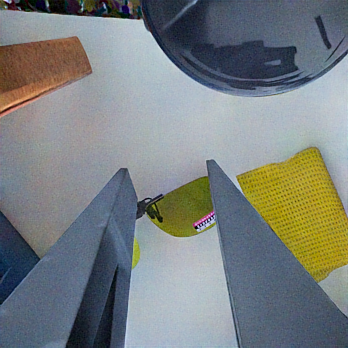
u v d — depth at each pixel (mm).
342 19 115
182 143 374
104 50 357
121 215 98
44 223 397
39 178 386
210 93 363
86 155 380
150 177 383
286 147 373
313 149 365
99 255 85
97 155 379
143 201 385
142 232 396
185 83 361
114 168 382
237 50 117
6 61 218
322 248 383
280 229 379
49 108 370
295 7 113
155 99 365
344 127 367
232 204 89
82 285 79
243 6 113
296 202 372
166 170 381
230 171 379
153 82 362
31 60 247
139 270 406
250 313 71
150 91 364
